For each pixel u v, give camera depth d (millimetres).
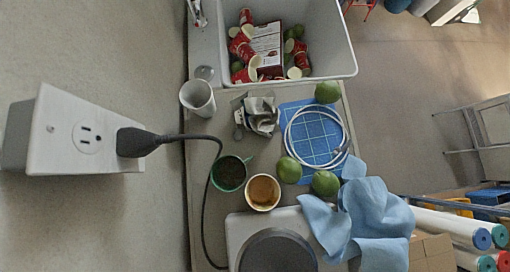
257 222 311
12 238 93
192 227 364
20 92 106
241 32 659
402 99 1406
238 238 305
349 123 416
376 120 1366
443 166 1305
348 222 247
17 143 92
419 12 1523
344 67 539
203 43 493
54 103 100
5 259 86
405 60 1479
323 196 344
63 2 140
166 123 349
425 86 1435
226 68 592
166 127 348
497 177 1207
